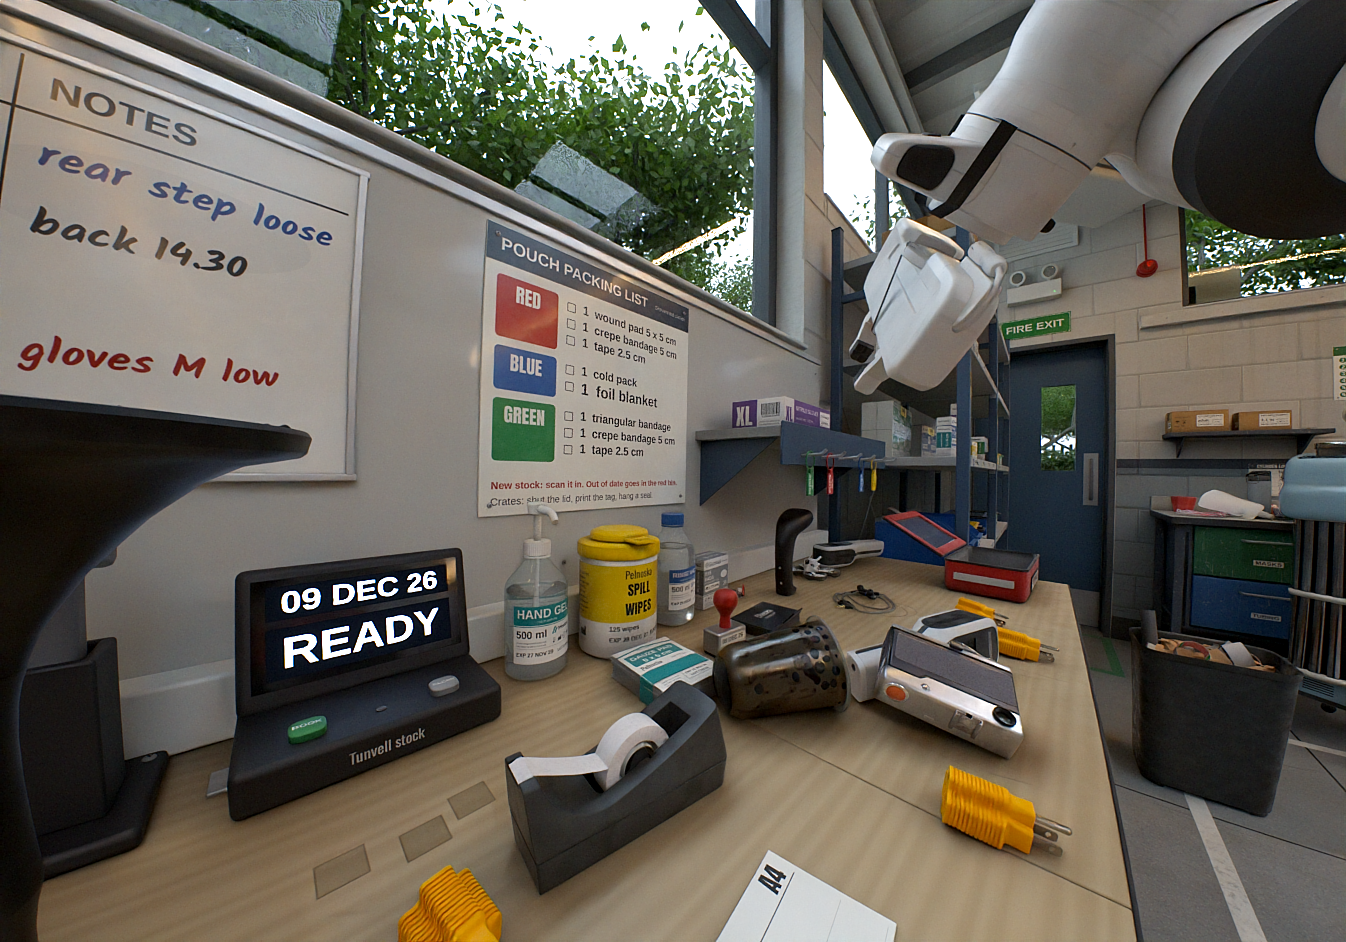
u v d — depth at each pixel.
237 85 0.332
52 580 0.052
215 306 0.330
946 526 1.304
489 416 0.517
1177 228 2.345
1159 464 2.412
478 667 0.405
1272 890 0.899
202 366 0.325
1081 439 2.781
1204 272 2.386
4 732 0.050
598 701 0.409
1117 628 2.527
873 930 0.196
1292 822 1.091
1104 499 2.673
